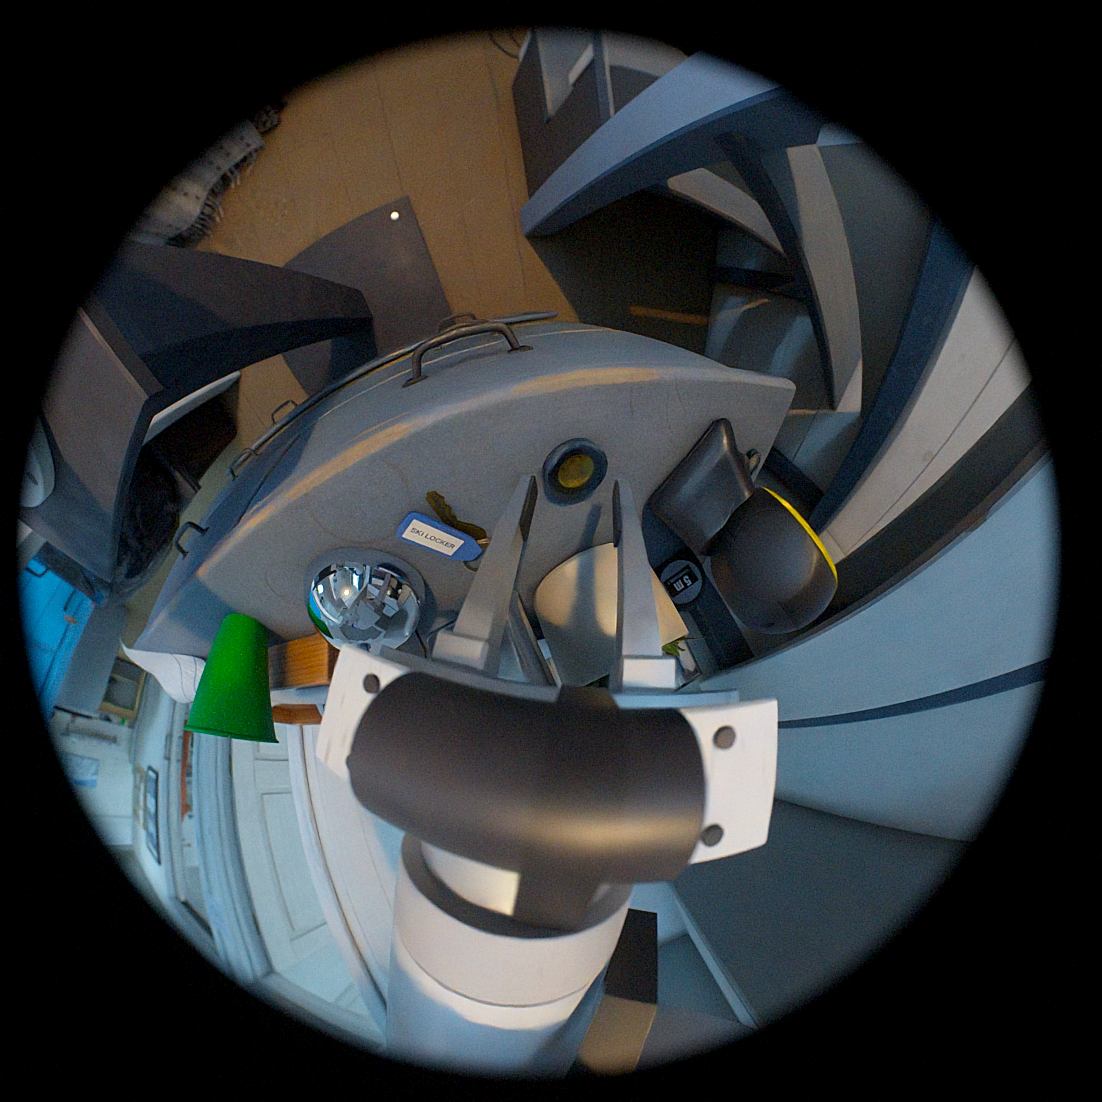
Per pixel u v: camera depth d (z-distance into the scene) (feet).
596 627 0.553
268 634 0.472
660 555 0.898
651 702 0.202
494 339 0.843
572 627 0.587
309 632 0.544
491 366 0.487
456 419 0.310
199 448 0.753
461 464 0.370
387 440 0.293
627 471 0.500
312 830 0.653
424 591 0.544
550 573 0.682
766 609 0.335
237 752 1.121
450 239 0.976
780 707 0.559
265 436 0.975
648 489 0.568
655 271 1.503
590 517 0.581
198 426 0.702
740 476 0.402
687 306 1.883
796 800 0.419
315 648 0.524
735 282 1.236
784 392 0.403
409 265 1.041
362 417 0.452
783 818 0.397
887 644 0.186
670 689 0.205
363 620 0.380
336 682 0.181
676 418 0.417
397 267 1.013
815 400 1.311
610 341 0.600
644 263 1.424
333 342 1.283
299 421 0.926
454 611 0.710
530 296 1.657
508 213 0.876
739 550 0.384
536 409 0.338
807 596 0.271
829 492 0.732
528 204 0.739
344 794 0.952
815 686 0.410
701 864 0.444
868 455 0.387
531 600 0.811
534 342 0.652
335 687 0.178
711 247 1.125
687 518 0.496
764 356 1.641
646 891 0.471
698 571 0.846
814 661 0.425
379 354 1.607
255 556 0.297
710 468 0.453
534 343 0.638
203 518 0.632
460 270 1.262
